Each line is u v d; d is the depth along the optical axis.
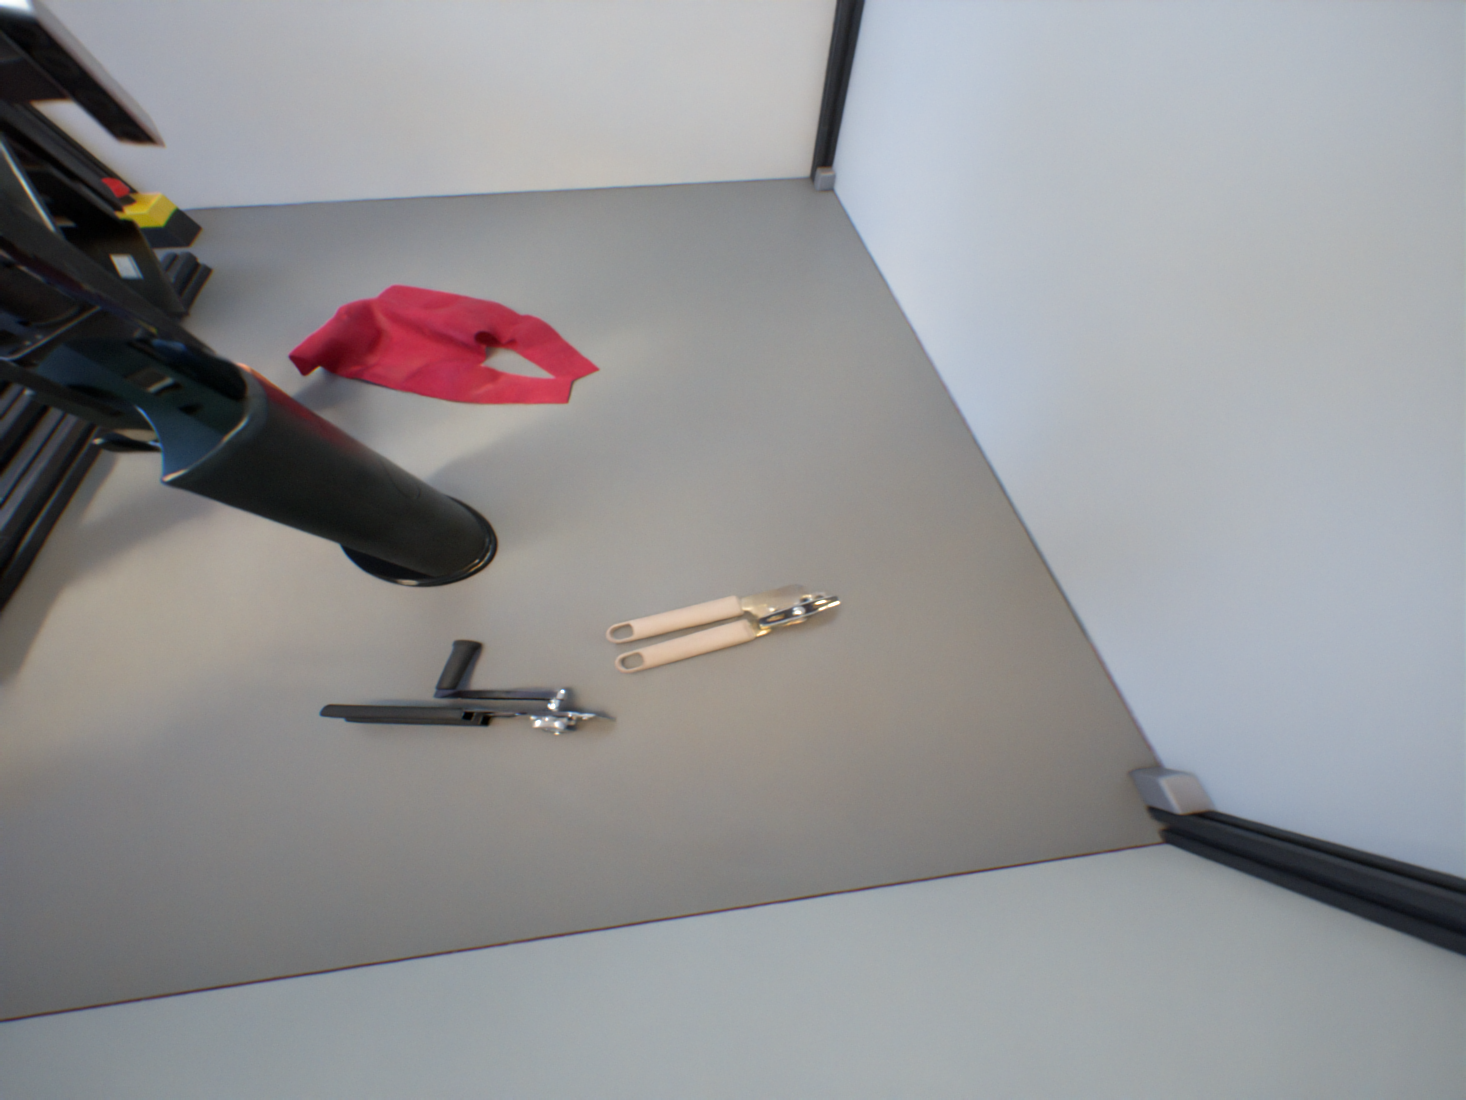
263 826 0.319
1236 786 0.291
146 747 0.342
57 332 0.501
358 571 0.413
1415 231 0.185
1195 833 0.294
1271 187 0.225
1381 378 0.200
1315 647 0.239
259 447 0.218
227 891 0.301
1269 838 0.259
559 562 0.419
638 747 0.345
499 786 0.331
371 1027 0.226
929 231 0.509
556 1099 0.172
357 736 0.347
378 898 0.300
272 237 0.672
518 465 0.472
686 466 0.473
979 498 0.456
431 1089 0.184
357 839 0.315
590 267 0.641
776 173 0.757
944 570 0.418
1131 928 0.231
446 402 0.514
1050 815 0.325
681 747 0.345
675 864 0.310
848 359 0.553
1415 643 0.204
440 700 0.360
